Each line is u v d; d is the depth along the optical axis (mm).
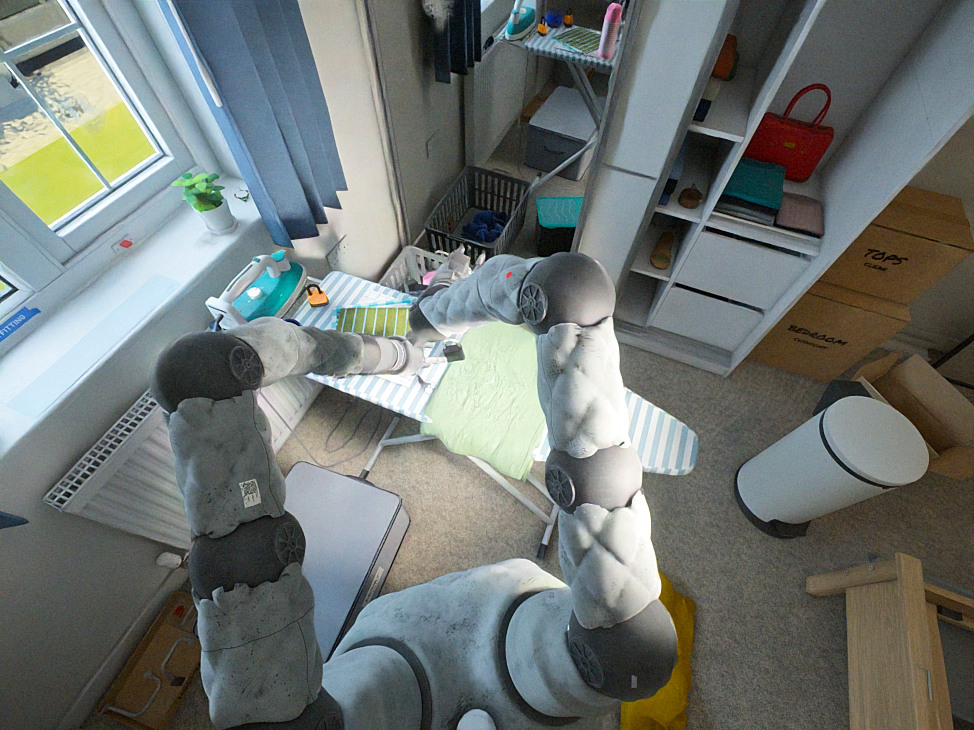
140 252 1236
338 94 1522
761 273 1765
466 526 1756
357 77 1582
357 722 446
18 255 1012
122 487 1137
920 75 1368
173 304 1165
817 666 1559
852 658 1384
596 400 431
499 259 527
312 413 1986
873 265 1746
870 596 1400
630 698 439
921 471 1327
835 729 1466
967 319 2176
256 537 417
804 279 1664
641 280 2415
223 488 418
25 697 1186
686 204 1701
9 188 970
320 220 1429
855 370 2258
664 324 2183
